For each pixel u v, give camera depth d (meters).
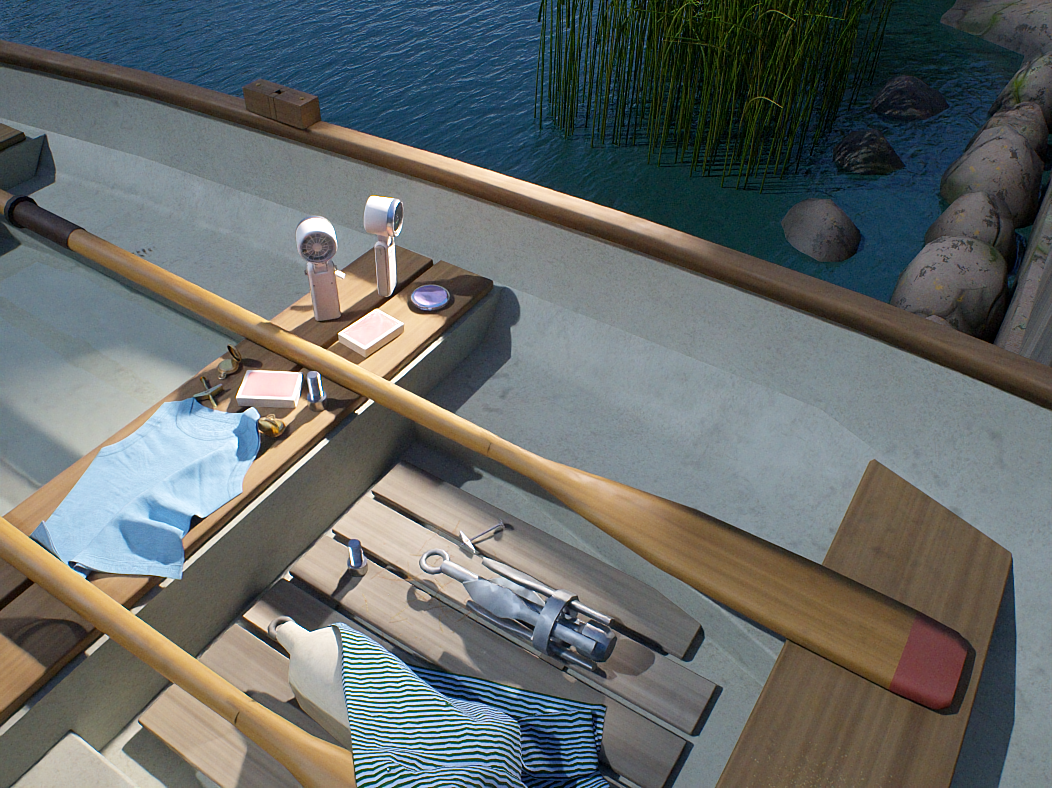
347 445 1.398
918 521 1.234
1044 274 2.553
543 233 1.572
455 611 1.305
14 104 2.085
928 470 1.275
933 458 1.271
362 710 1.024
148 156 1.984
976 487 1.232
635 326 1.532
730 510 1.384
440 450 1.570
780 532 1.354
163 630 1.173
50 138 2.074
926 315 2.954
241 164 1.868
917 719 1.011
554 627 1.200
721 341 1.449
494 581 1.320
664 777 1.127
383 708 1.044
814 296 1.314
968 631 1.101
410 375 1.484
